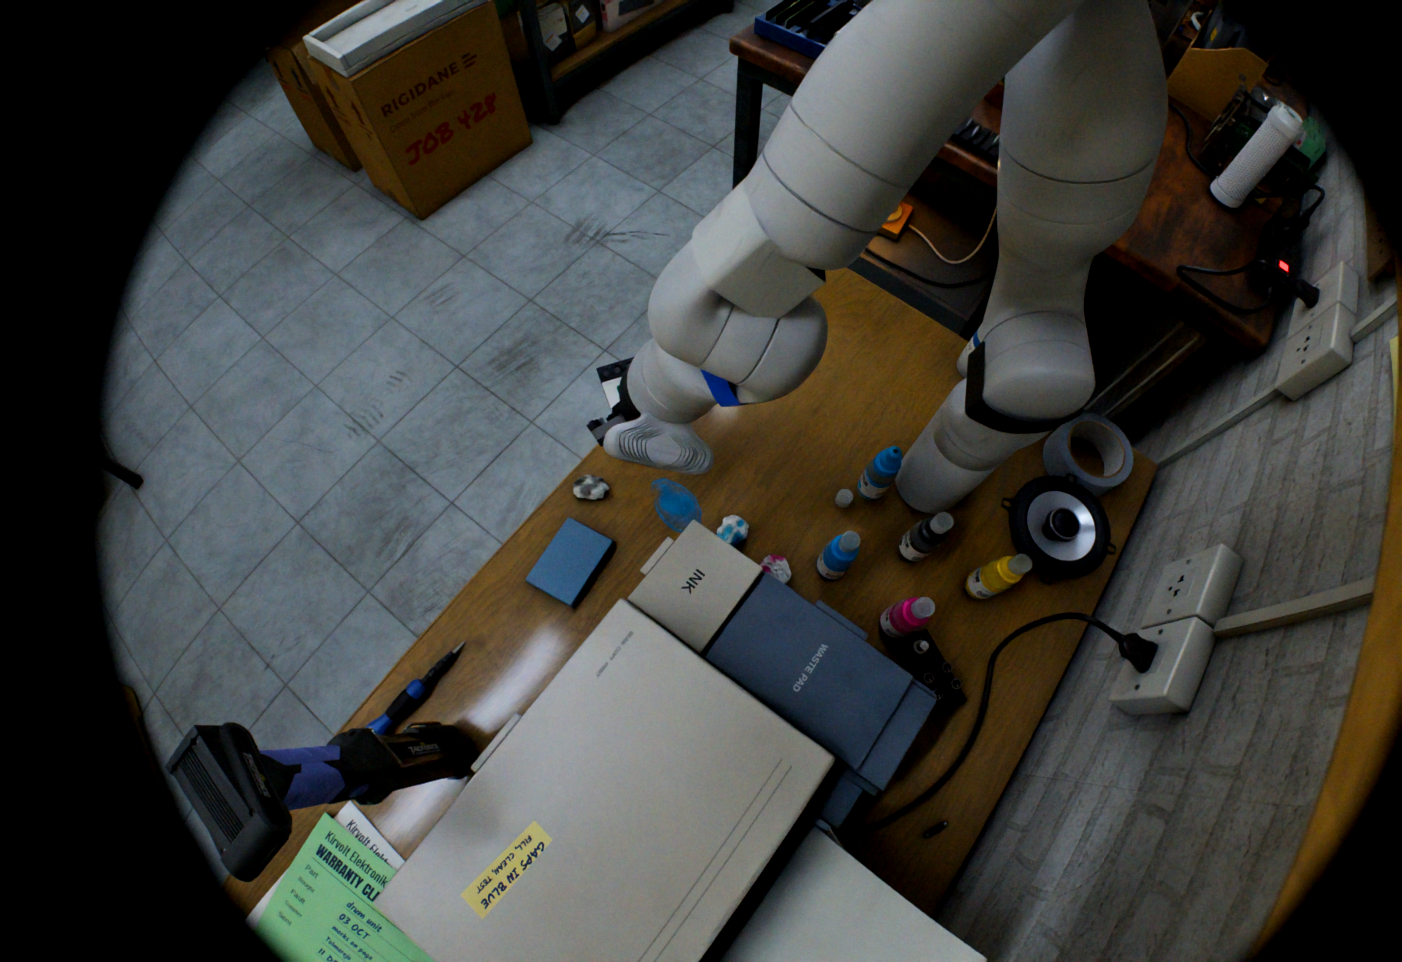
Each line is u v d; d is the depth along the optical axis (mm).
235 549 1390
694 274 298
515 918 429
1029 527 706
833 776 541
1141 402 919
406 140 1587
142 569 1339
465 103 1666
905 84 218
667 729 493
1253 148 696
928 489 701
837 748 530
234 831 277
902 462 750
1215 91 828
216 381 1557
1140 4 243
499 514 1489
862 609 708
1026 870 524
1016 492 782
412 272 1742
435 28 1431
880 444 791
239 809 281
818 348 336
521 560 695
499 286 1745
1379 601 82
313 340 1630
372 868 556
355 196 1845
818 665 555
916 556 700
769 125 2103
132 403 1506
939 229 1163
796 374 339
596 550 691
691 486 747
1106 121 270
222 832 275
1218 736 414
